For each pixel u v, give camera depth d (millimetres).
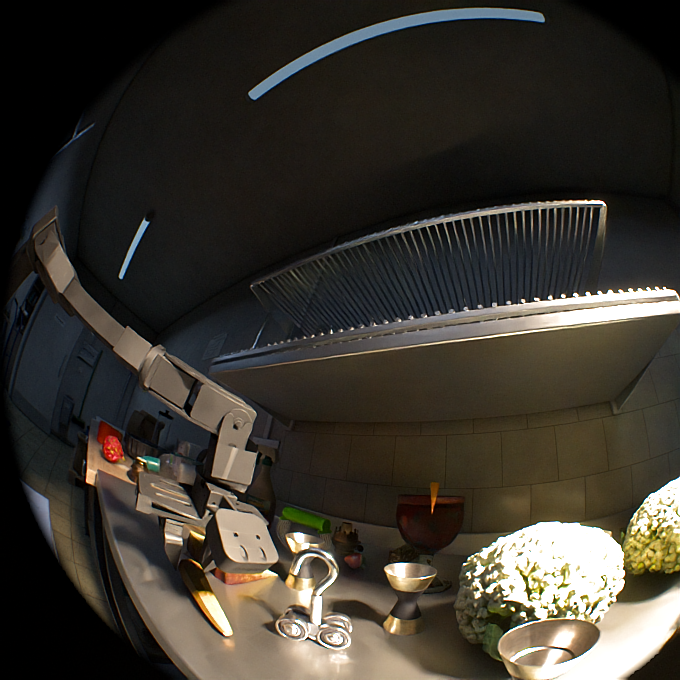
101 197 716
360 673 65
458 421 663
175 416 1302
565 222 919
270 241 1600
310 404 646
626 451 424
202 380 170
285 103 738
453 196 1256
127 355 120
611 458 437
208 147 856
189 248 1573
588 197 965
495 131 857
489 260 950
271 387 567
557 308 306
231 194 1211
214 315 1832
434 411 598
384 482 641
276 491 733
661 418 403
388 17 308
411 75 640
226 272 1864
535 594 93
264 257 1735
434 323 368
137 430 823
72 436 1021
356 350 387
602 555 102
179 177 973
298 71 543
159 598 54
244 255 1706
